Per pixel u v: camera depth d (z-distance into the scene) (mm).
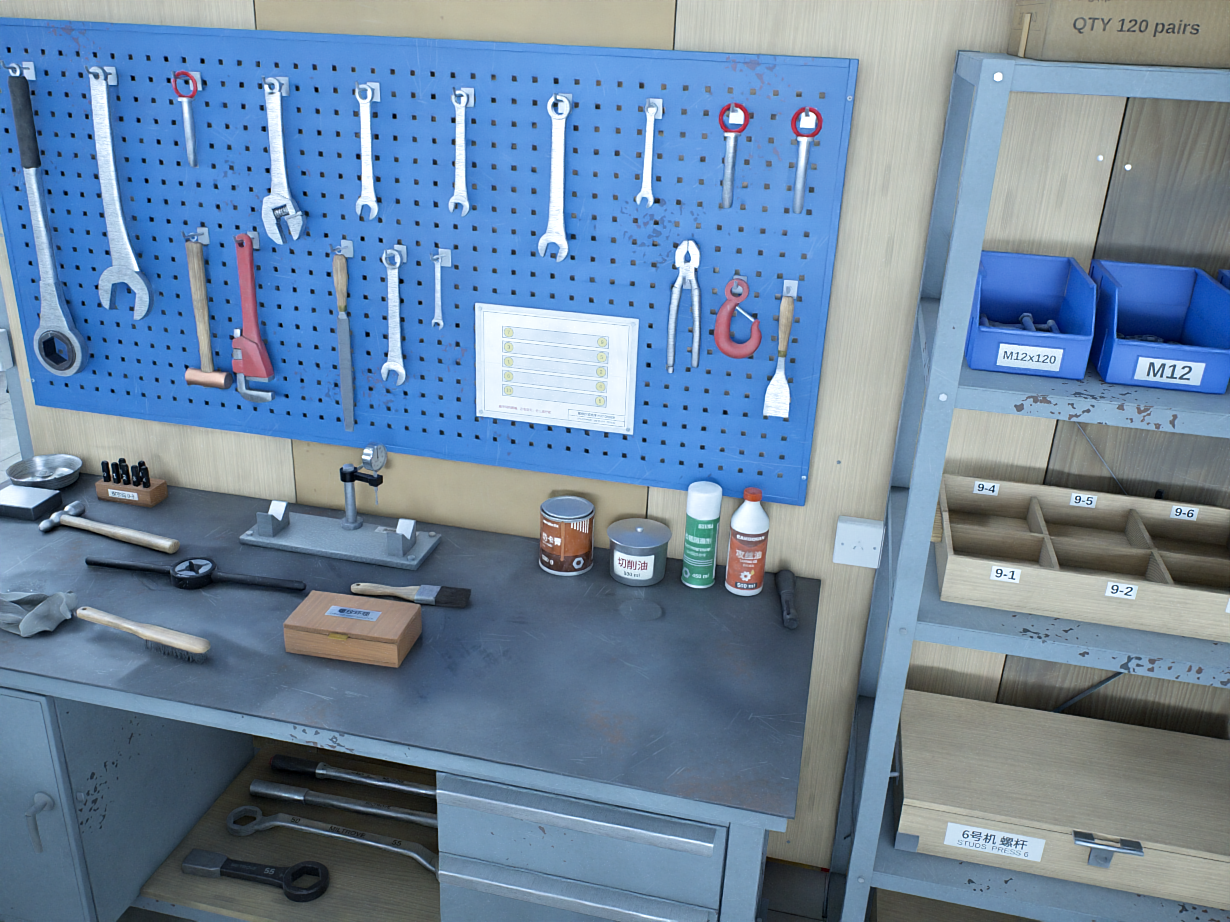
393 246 2024
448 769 1641
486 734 1607
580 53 1811
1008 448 1915
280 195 1984
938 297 1840
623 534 2042
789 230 1841
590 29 1814
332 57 1915
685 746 1599
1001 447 1917
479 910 1739
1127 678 2026
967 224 1316
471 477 2199
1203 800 1753
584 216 1916
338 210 2023
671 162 1845
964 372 1448
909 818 1741
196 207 2091
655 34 1793
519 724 1633
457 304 2061
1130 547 1660
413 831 2296
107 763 1972
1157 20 1273
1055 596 1548
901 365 1904
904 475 1974
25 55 2055
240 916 2079
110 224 2094
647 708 1683
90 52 2021
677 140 1828
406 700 1678
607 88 1823
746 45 1766
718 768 1555
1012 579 1553
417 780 2447
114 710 1972
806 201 1816
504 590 2008
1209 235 1711
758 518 1967
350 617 1792
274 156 1963
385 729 1609
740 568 1998
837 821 2284
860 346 1908
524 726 1629
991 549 1713
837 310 1894
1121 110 1674
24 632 1794
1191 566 1647
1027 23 1424
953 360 1382
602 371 2016
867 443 1973
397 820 2313
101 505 2276
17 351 2349
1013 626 1532
